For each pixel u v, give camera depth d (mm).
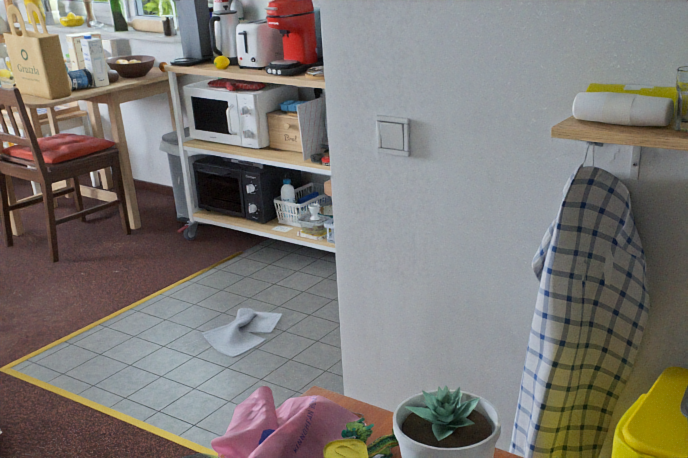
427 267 1888
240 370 3093
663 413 1461
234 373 3075
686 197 1507
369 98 1815
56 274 3997
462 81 1674
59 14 5083
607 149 1556
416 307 1948
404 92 1759
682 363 1624
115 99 4247
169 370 3121
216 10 4179
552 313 1635
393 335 2021
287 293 3683
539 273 1680
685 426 1425
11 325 3529
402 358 2031
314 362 3119
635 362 1678
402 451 1105
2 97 3883
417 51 1708
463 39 1642
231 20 3874
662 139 1324
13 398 3004
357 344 2101
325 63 1850
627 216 1566
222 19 3863
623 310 1647
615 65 1496
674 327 1606
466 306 1864
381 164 1859
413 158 1805
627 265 1607
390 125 1793
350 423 1194
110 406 2919
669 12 1418
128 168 4392
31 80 4002
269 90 3897
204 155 4350
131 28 4704
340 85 1847
